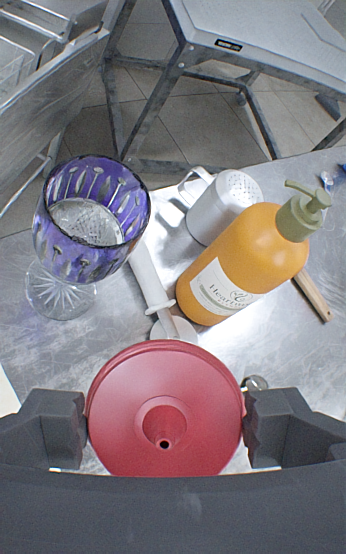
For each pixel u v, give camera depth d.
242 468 0.424
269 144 1.972
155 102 1.214
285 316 0.542
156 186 1.681
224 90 2.200
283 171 0.675
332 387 0.526
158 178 1.704
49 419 0.089
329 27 1.444
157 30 1.833
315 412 0.089
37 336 0.399
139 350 0.125
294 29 1.247
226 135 2.015
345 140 2.581
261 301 0.535
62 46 0.837
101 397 0.107
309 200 0.325
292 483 0.052
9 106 0.712
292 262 0.348
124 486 0.054
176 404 0.104
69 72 0.892
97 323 0.433
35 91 0.783
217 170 1.703
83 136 1.640
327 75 1.181
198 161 1.845
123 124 1.759
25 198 1.414
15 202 1.391
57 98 0.943
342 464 0.056
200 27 0.950
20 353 0.384
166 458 0.103
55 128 1.095
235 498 0.050
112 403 0.107
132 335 0.443
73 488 0.052
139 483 0.055
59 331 0.412
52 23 0.805
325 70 1.171
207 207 0.487
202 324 0.478
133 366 0.110
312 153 0.743
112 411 0.106
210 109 2.060
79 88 1.052
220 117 2.063
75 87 1.014
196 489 0.053
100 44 0.945
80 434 0.101
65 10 0.781
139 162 1.508
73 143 1.604
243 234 0.353
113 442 0.104
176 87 2.032
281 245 0.342
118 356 0.126
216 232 0.503
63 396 0.100
